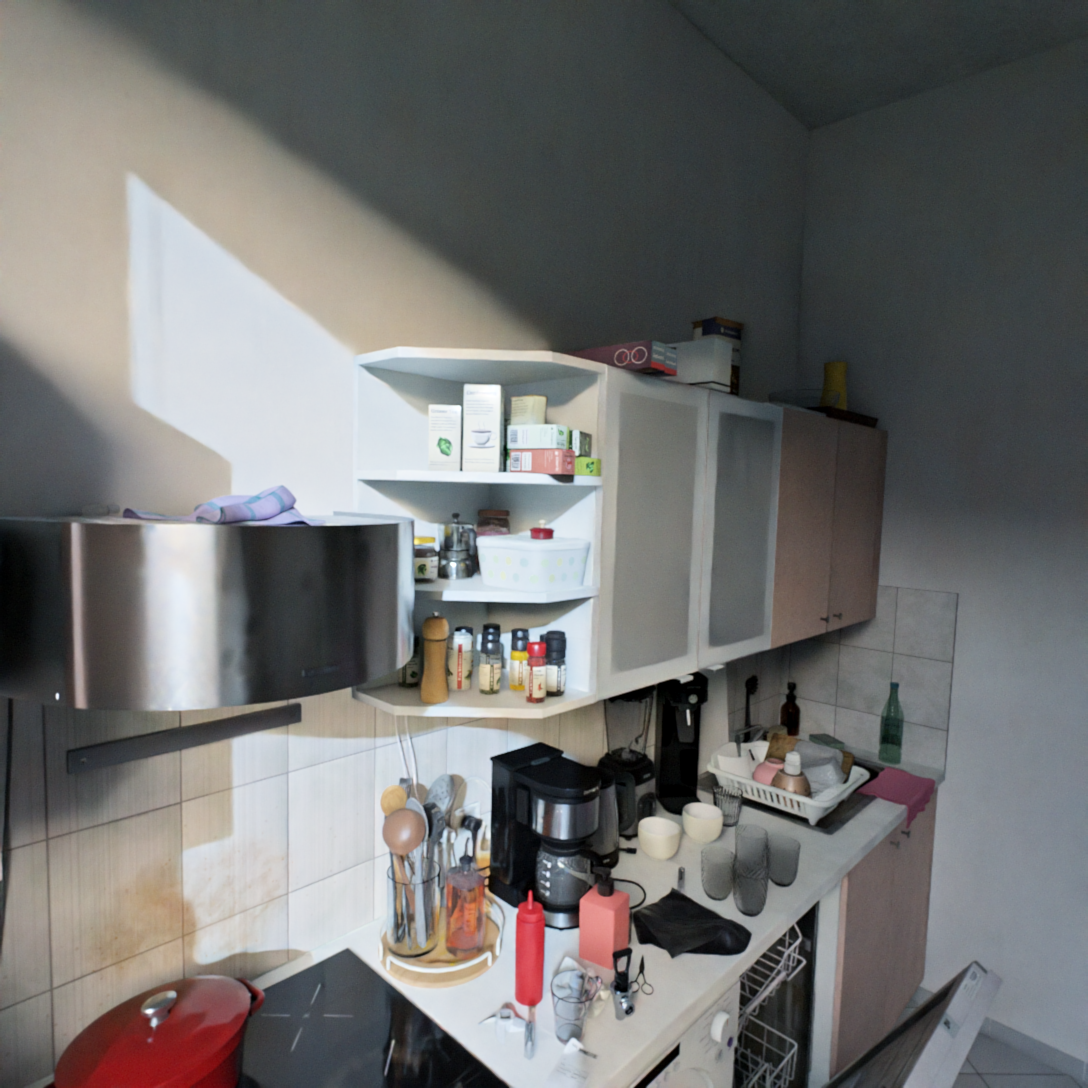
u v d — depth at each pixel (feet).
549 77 5.800
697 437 5.598
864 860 6.723
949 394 8.181
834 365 8.555
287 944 4.664
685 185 7.283
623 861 6.078
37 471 3.511
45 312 3.486
